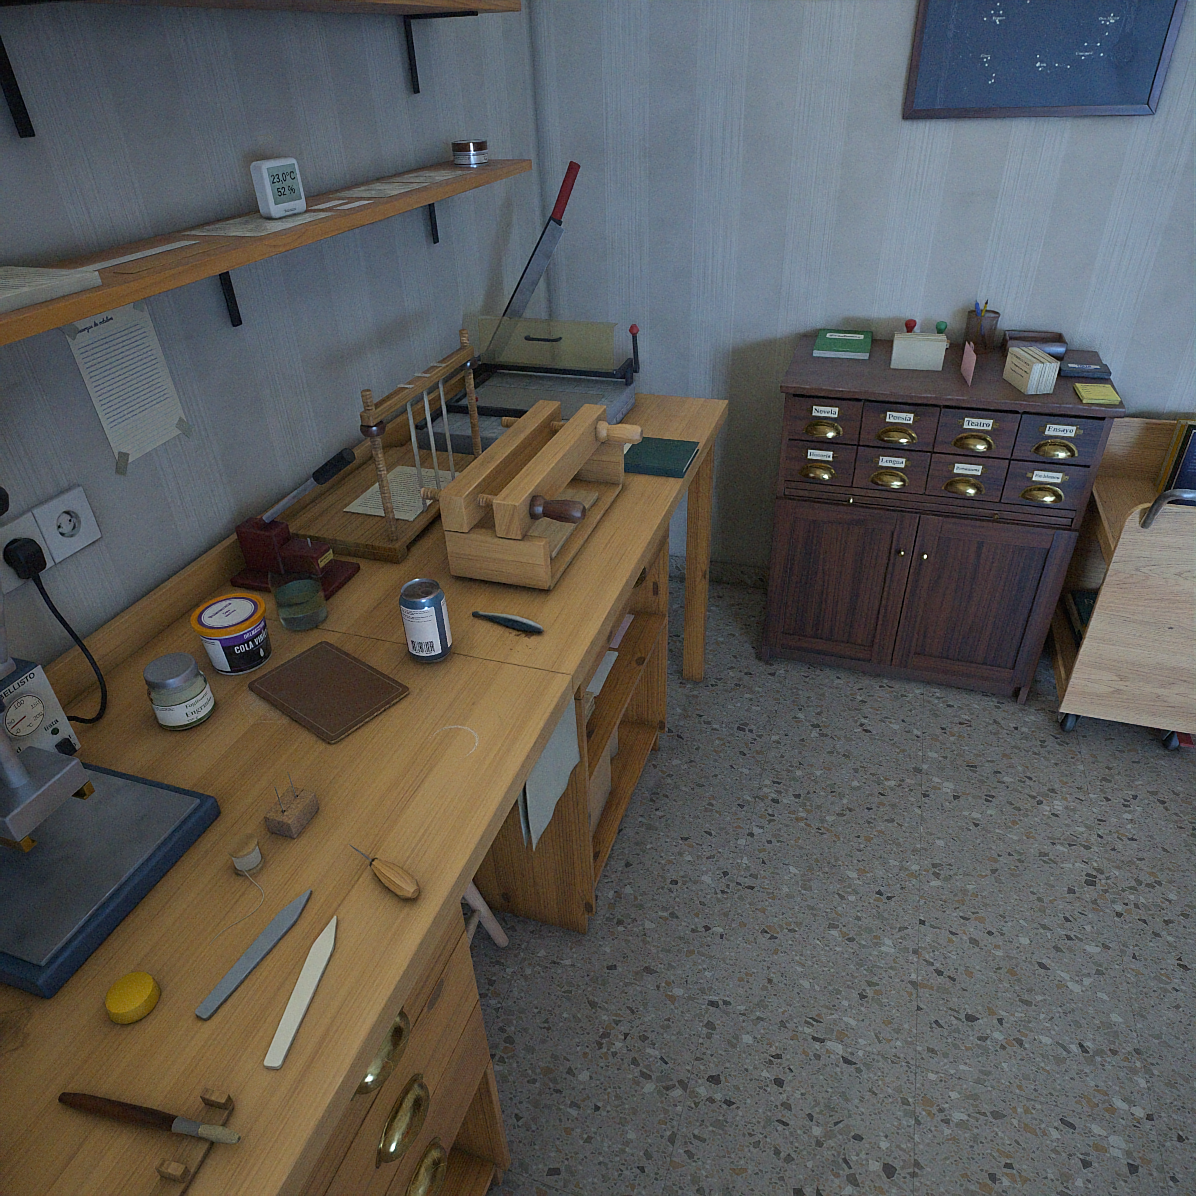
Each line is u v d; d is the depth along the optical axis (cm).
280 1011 79.0
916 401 204.4
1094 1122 149.3
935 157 215.7
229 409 143.8
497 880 184.6
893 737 233.2
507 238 234.7
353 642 128.7
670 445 182.7
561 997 172.7
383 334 184.2
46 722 100.7
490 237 225.0
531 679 119.5
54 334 111.7
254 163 127.3
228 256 110.5
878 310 239.3
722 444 276.2
